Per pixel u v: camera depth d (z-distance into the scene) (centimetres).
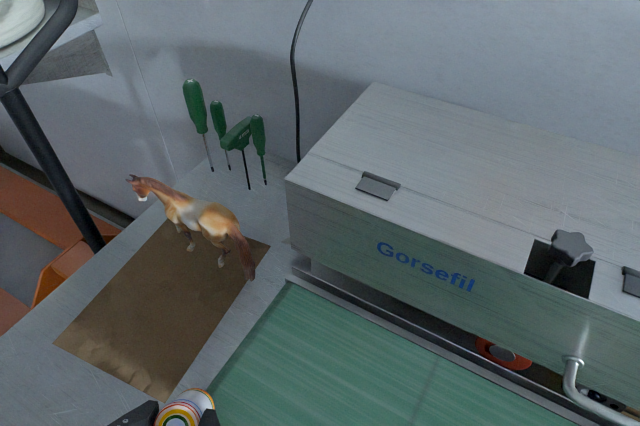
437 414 44.0
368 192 43.0
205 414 37.3
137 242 78.5
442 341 49.5
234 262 75.1
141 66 108.1
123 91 119.8
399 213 41.4
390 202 42.4
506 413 44.0
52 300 70.7
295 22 76.5
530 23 57.8
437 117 51.9
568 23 55.5
